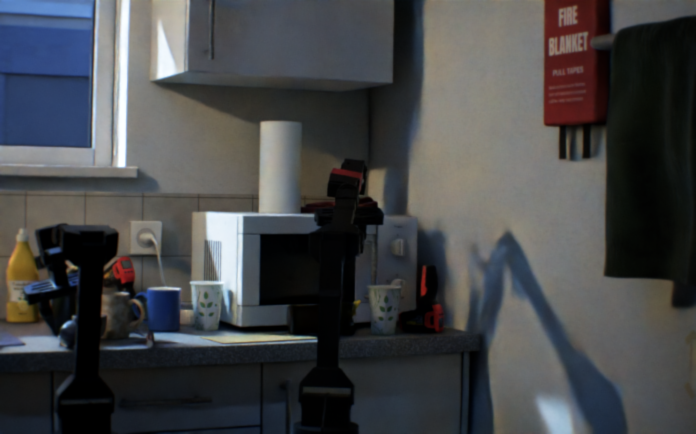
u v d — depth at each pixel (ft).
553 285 8.148
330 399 7.030
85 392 6.513
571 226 7.968
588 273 7.792
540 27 8.302
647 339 7.237
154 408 7.874
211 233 9.285
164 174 9.834
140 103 9.725
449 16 9.434
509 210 8.651
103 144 10.005
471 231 9.121
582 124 7.763
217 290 8.788
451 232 9.390
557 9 7.895
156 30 9.601
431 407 8.852
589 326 7.773
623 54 6.912
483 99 8.978
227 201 10.061
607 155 7.002
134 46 9.689
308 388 8.388
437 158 9.596
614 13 7.549
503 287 8.712
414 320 8.907
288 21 9.235
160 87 9.800
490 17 8.890
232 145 10.102
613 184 6.905
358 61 9.520
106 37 9.993
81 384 6.492
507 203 8.676
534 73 8.370
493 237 8.841
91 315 6.442
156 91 9.785
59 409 6.479
